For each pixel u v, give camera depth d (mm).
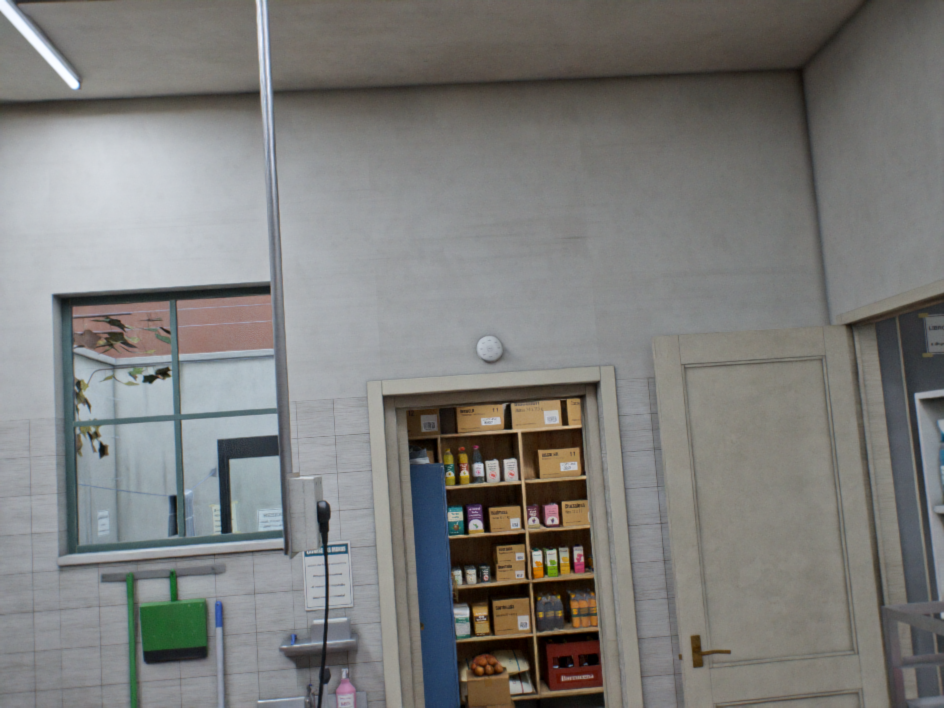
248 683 3880
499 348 4060
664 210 4206
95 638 3861
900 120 3506
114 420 4063
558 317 4124
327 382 4031
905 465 4079
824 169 4152
